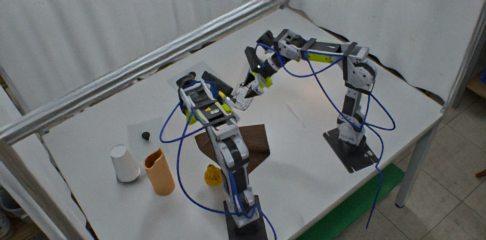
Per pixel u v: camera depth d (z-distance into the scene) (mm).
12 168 554
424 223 2206
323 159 1588
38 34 1534
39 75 1640
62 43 1624
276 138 1671
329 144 1627
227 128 1107
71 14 1565
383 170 2164
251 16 675
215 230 1423
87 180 1595
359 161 1558
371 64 1312
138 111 1822
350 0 1902
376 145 1615
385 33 1815
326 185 1512
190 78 1352
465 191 2314
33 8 1466
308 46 1355
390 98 1774
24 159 916
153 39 1891
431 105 1732
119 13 1697
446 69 1658
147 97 1876
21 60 1555
